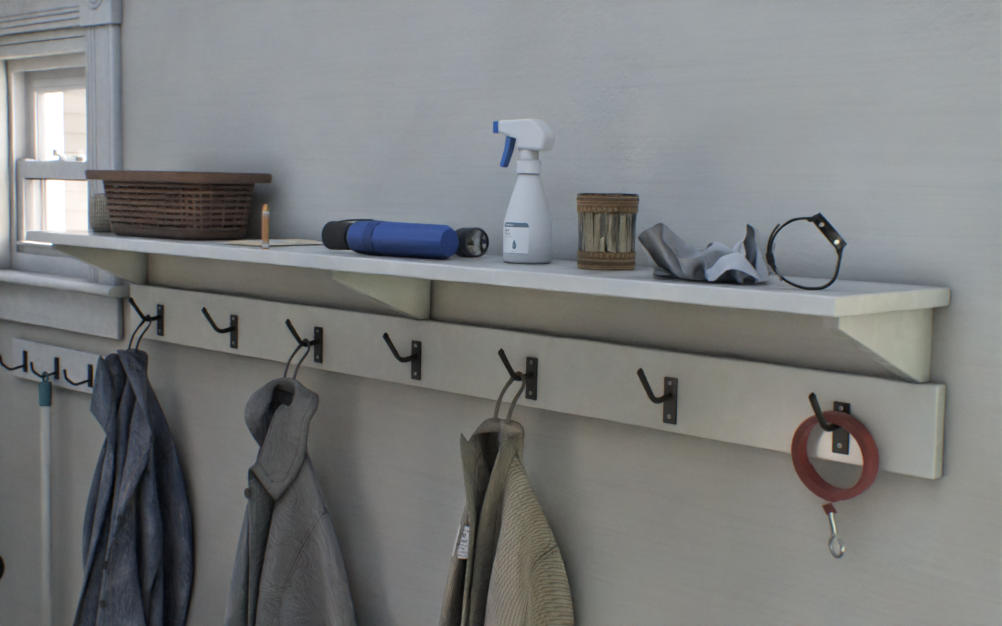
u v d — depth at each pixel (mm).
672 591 1899
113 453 2696
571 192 1994
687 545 1876
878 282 1642
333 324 2375
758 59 1754
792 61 1719
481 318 2142
